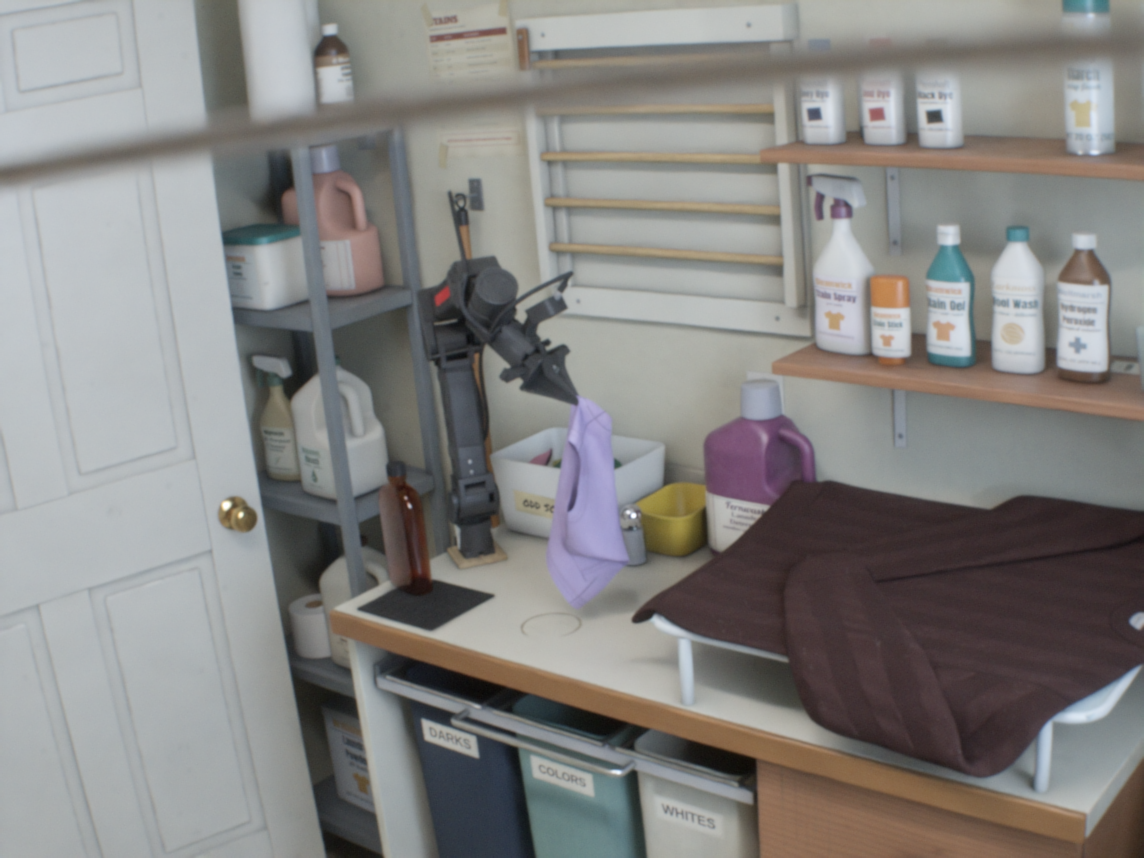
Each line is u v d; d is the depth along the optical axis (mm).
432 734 2397
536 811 2301
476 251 2748
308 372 3108
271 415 2954
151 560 2657
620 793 2191
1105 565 1955
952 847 1760
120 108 2426
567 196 2565
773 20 2155
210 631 2769
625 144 2453
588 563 2181
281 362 2912
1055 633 1776
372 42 2743
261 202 2988
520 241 2674
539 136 2515
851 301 2106
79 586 2578
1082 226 2015
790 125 2212
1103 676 1663
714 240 2407
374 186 2860
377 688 2430
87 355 2499
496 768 2336
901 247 2203
